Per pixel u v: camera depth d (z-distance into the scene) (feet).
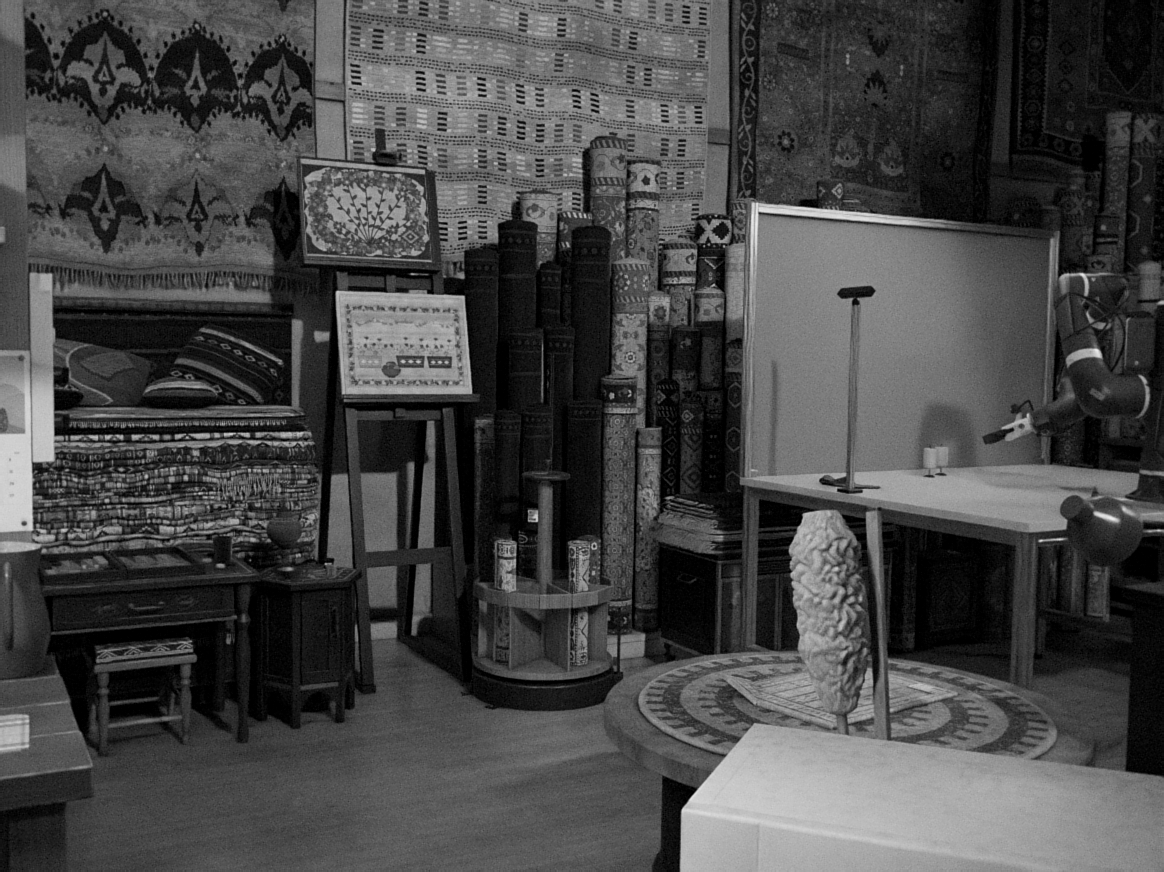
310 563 15.009
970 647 17.609
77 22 15.009
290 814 10.881
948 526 11.644
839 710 6.617
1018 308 16.553
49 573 12.181
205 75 15.799
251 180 16.137
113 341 15.492
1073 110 23.161
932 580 17.377
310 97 16.465
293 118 16.378
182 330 15.875
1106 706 14.712
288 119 16.347
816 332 14.868
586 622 14.534
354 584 14.028
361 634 14.840
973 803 4.564
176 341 15.851
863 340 15.244
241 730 12.811
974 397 16.261
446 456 15.726
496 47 17.638
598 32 18.363
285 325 16.492
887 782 4.776
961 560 17.592
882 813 4.449
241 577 12.584
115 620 12.130
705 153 19.440
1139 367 12.134
